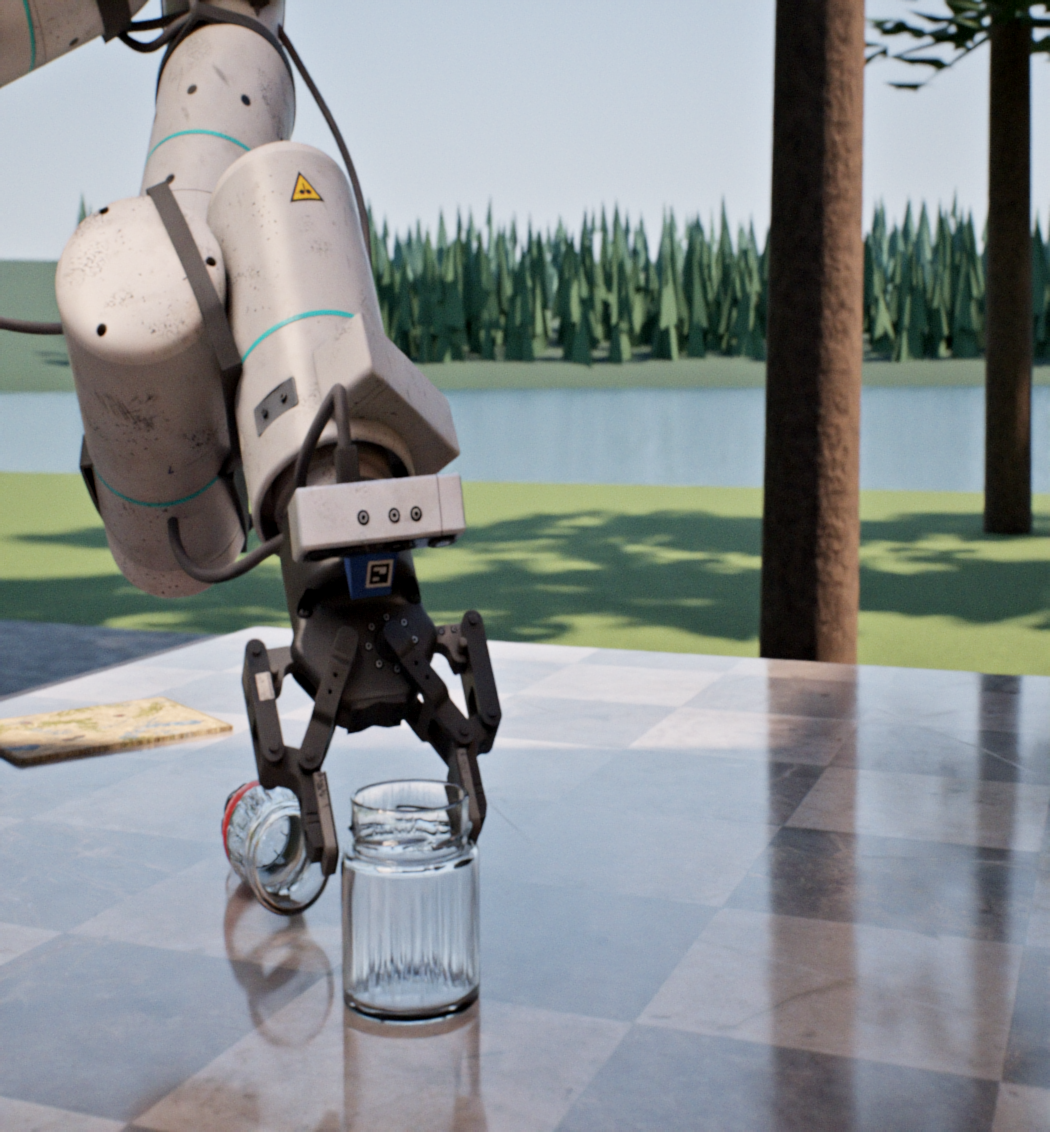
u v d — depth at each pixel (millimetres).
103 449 942
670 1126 647
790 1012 762
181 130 1087
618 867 989
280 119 1137
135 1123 654
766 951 843
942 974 808
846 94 7133
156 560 1005
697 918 895
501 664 1692
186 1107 668
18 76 1109
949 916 894
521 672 1645
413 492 791
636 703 1485
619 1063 707
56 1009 773
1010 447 13904
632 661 1704
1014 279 13787
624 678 1608
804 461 7235
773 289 7319
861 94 7219
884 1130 642
